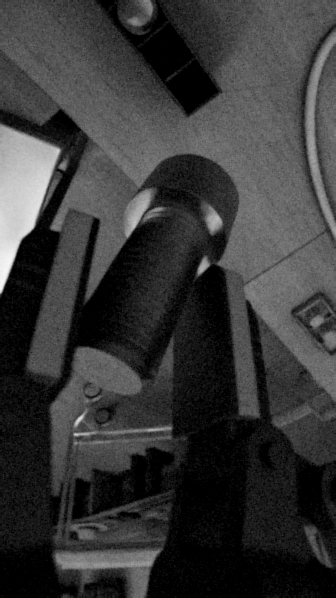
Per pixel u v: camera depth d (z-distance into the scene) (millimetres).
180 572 54
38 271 61
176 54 286
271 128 336
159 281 74
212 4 263
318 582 64
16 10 257
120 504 2766
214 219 88
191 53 239
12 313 54
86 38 276
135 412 2230
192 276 85
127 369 63
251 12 268
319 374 611
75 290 58
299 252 437
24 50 277
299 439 2158
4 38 269
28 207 349
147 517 2492
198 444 68
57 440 2446
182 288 78
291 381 2118
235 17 270
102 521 2537
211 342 73
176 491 69
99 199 1299
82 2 257
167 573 57
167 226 82
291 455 60
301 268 454
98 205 1314
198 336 79
